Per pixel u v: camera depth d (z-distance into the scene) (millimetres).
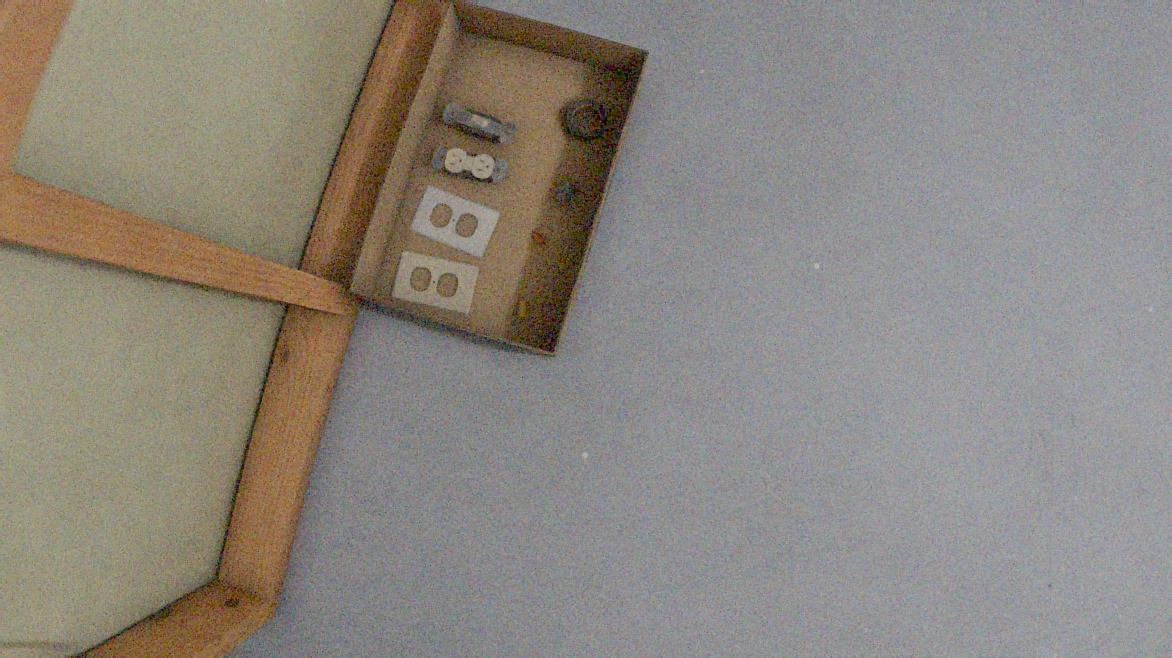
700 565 1018
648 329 1029
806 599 1017
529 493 1021
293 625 1014
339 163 997
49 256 500
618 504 1021
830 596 1017
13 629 544
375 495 1021
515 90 1035
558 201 1027
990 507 1021
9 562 527
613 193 1035
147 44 535
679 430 1024
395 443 1023
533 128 1034
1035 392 1027
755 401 1026
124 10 492
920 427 1025
